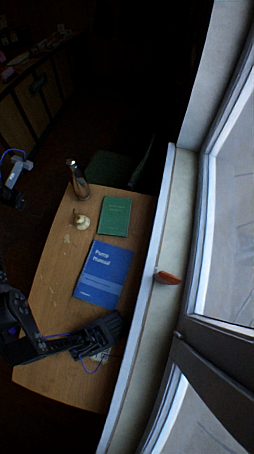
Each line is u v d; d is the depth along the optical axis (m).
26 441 0.907
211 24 0.315
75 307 0.809
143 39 1.904
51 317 0.789
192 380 0.326
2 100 1.210
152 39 1.879
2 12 1.050
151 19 1.481
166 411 0.414
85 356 0.699
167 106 2.346
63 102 2.183
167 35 1.763
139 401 0.535
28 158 1.885
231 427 0.139
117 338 0.730
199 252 0.659
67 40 1.572
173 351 0.521
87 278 0.845
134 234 0.930
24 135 1.701
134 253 0.899
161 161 1.984
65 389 0.669
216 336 0.340
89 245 0.909
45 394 0.650
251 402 0.141
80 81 2.616
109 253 0.885
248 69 0.383
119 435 0.469
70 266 0.873
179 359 0.448
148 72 2.468
